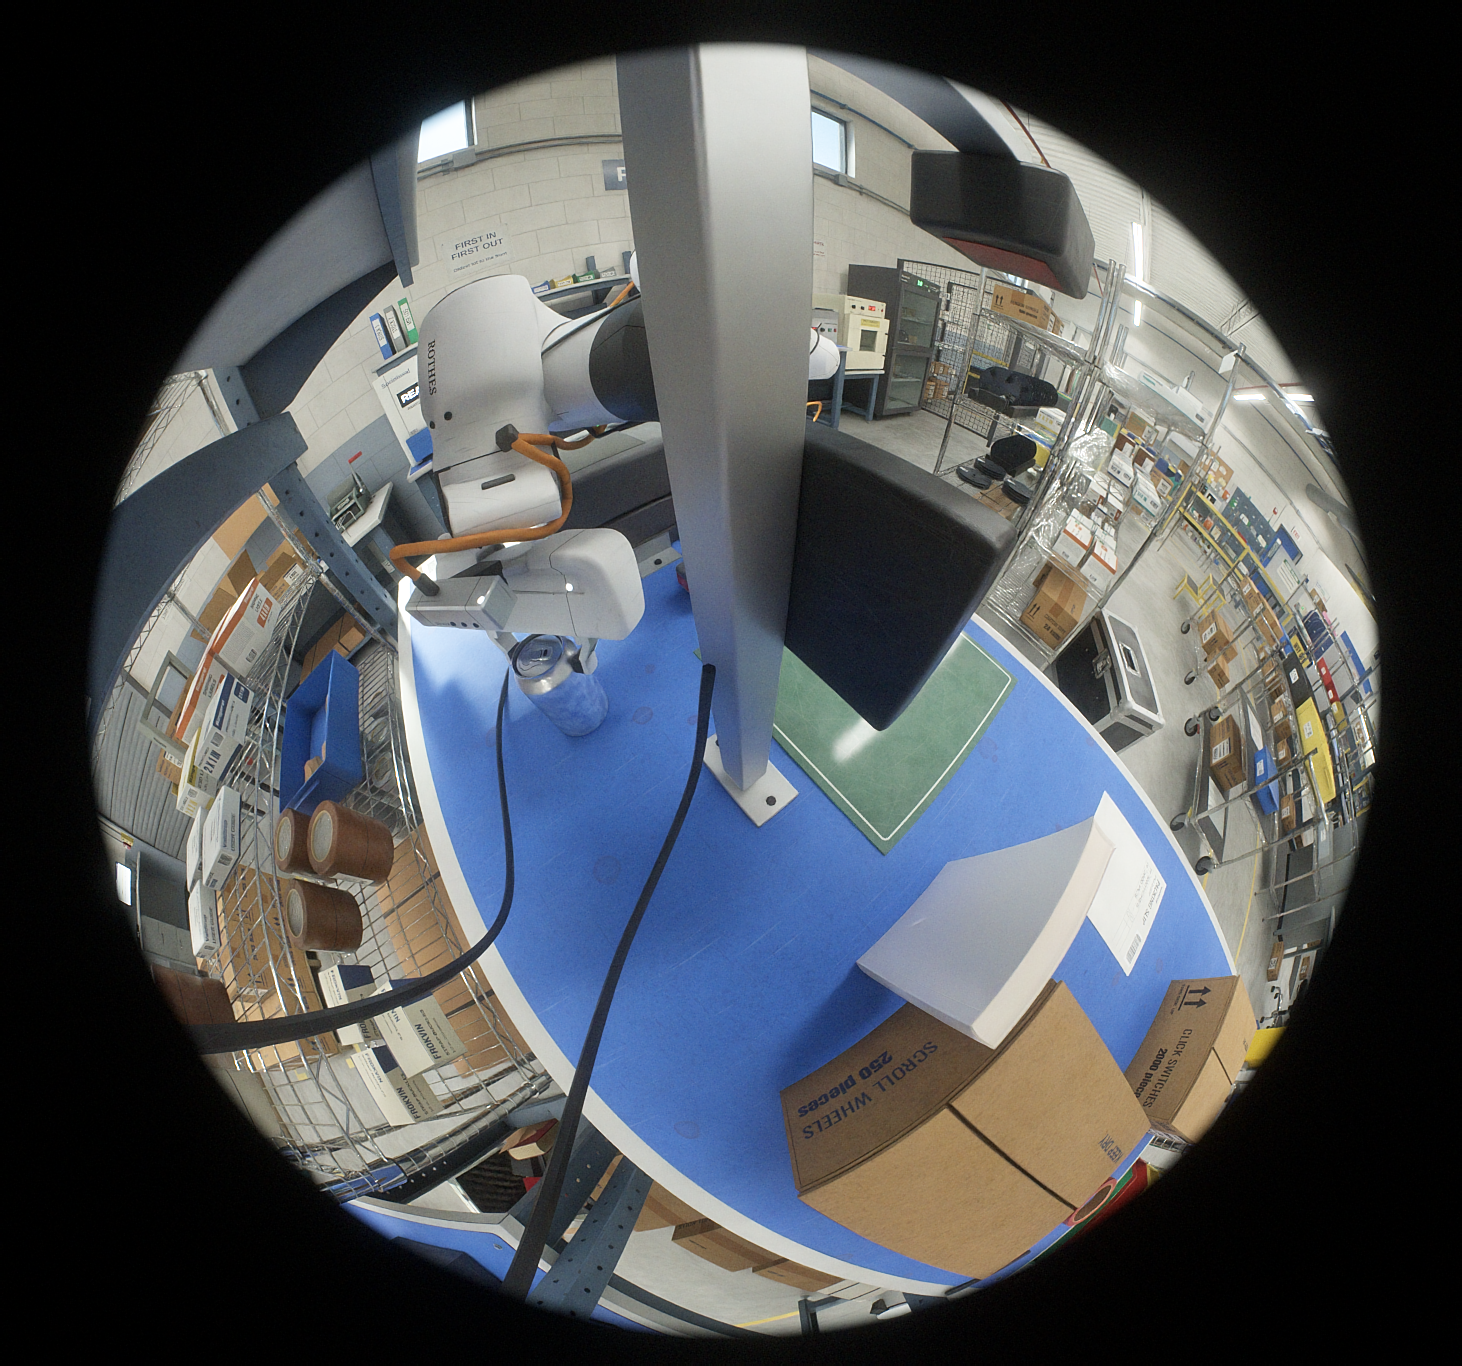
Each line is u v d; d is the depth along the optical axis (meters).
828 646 0.141
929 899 0.251
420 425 0.950
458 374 0.114
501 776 0.315
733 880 0.296
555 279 1.087
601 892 0.290
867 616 0.112
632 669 0.414
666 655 0.422
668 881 0.296
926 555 0.079
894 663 0.114
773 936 0.268
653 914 0.281
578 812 0.330
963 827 0.303
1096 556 0.877
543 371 0.167
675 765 0.353
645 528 0.472
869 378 2.681
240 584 0.603
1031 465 1.470
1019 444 1.298
